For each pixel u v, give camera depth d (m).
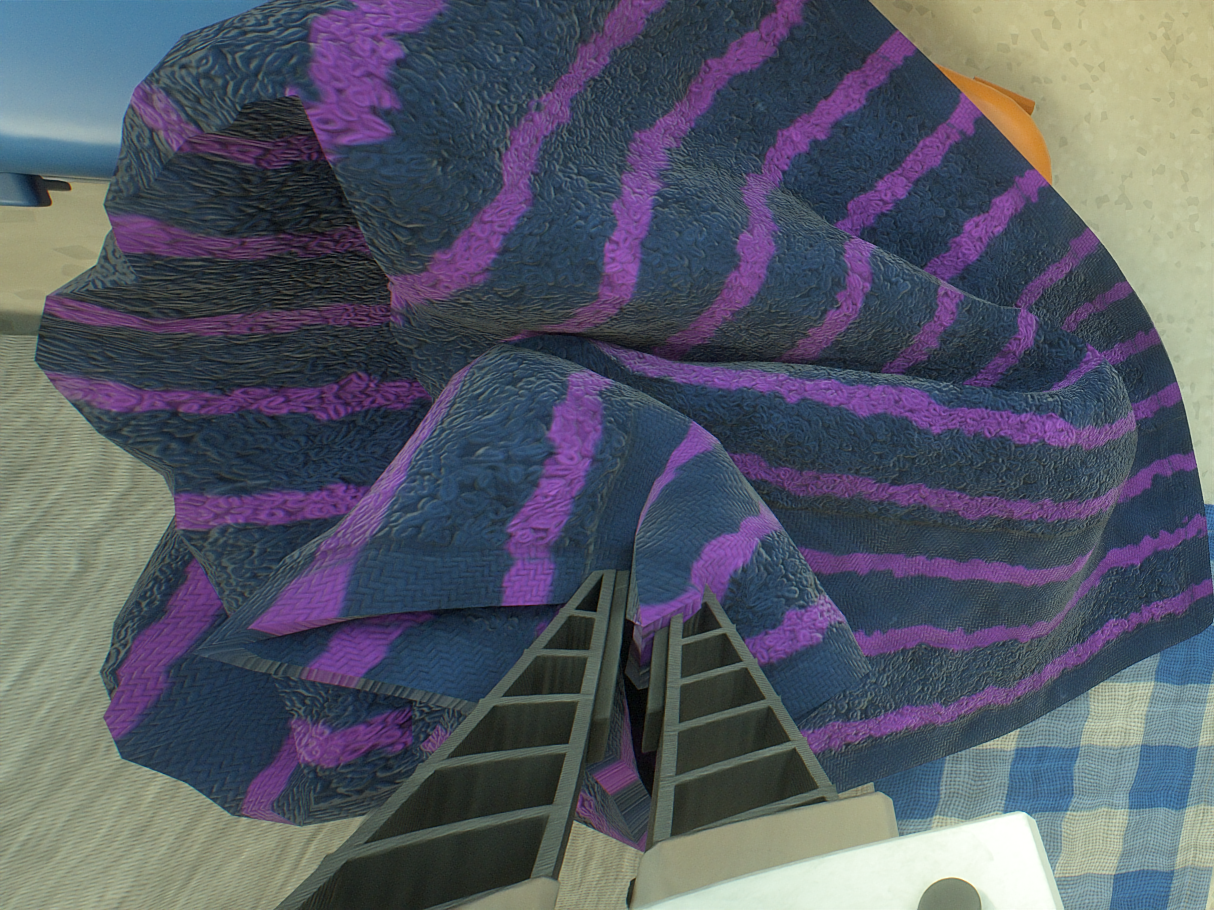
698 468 0.163
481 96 0.140
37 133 0.144
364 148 0.129
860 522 0.199
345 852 0.107
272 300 0.157
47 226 0.192
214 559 0.173
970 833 0.099
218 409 0.168
